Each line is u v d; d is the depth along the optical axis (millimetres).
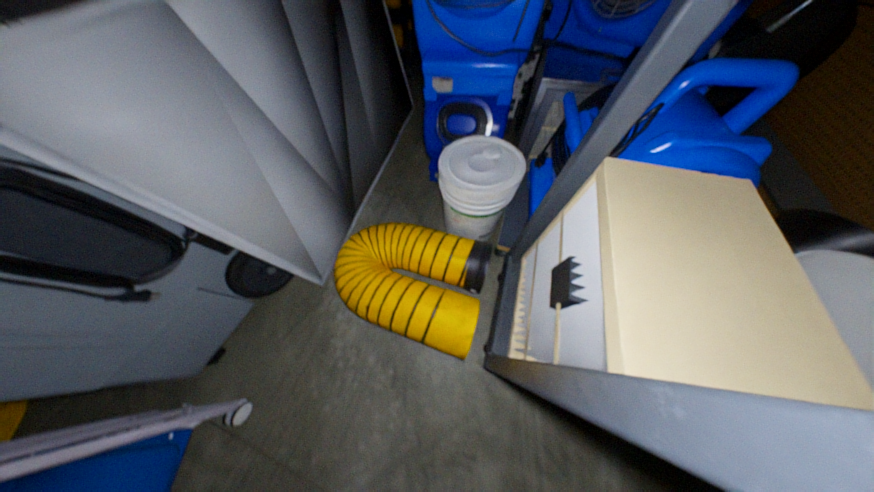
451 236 748
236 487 570
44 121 311
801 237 702
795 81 368
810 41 968
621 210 285
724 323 208
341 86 850
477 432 606
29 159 333
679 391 101
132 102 382
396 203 1073
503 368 390
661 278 234
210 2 466
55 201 355
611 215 281
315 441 612
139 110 390
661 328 209
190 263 563
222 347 755
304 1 669
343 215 934
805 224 681
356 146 971
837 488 58
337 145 860
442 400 648
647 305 220
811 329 202
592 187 363
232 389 688
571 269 350
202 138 475
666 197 293
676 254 248
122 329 482
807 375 184
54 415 673
